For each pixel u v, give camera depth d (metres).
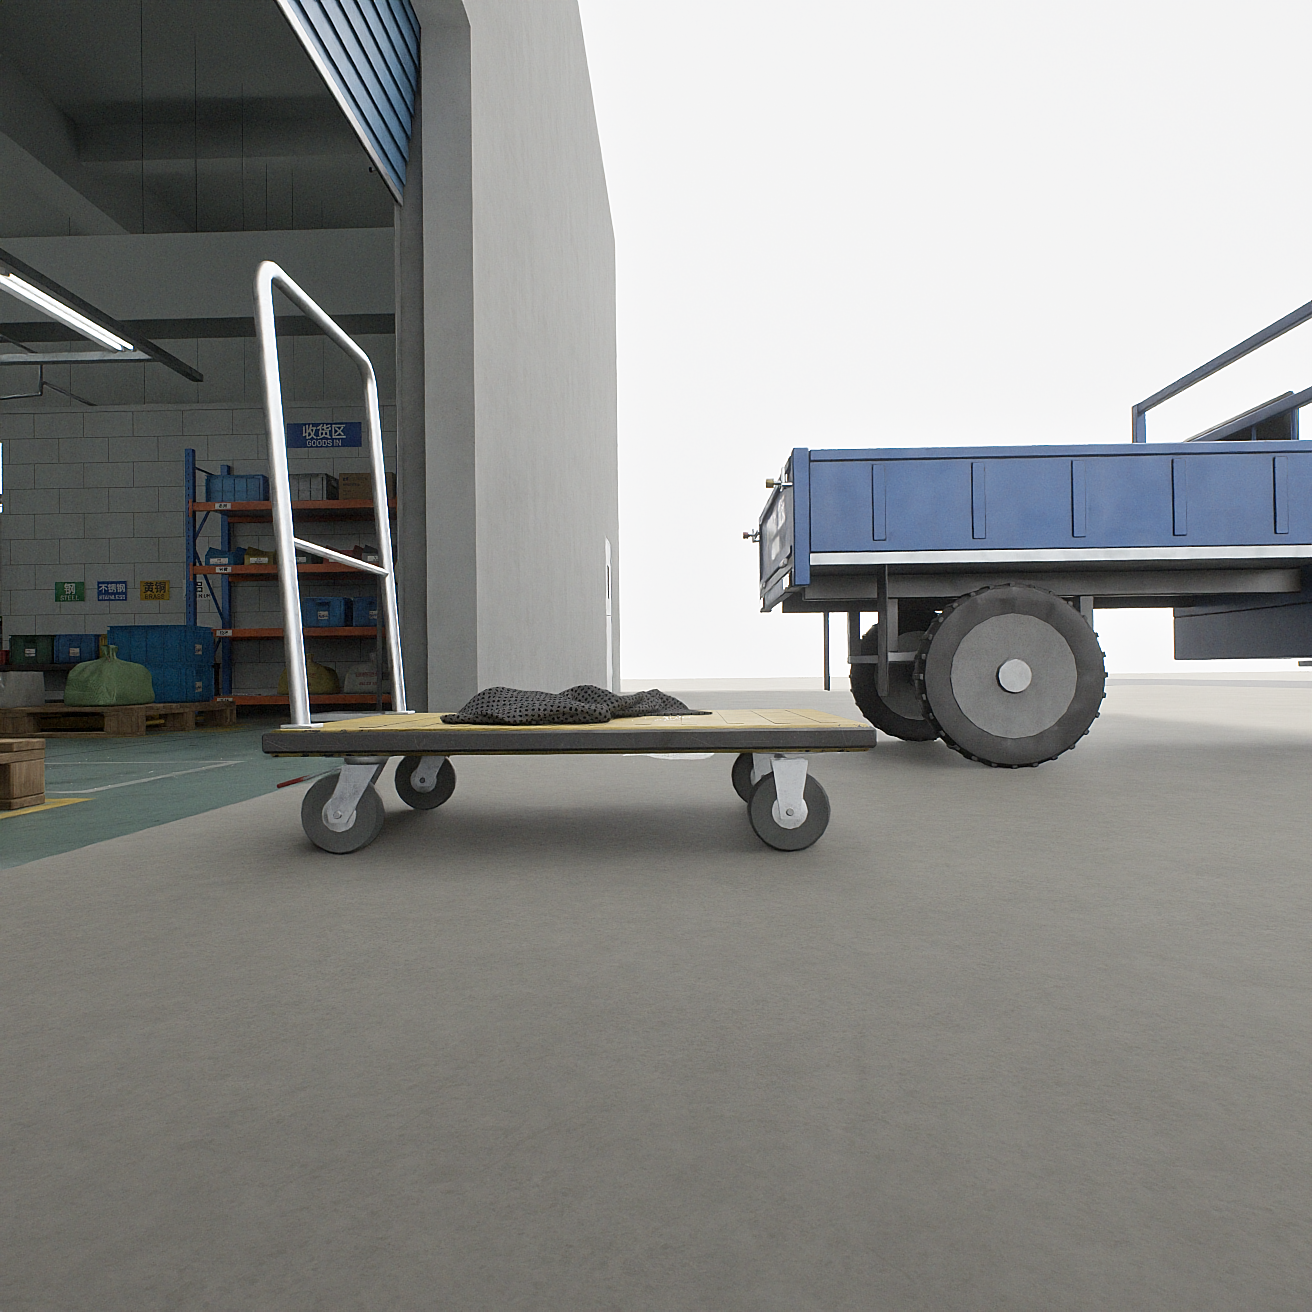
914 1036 0.669
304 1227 0.445
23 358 6.606
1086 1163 0.494
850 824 1.602
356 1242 0.433
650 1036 0.675
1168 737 3.521
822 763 2.679
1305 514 2.437
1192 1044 0.649
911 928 0.950
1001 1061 0.624
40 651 6.684
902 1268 0.409
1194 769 2.403
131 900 1.111
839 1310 0.383
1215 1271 0.405
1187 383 3.146
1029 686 2.474
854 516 2.474
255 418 7.099
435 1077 0.610
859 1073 0.608
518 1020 0.709
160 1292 0.399
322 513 6.940
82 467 7.139
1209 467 2.446
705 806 1.840
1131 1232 0.433
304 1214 0.456
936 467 2.468
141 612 7.117
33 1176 0.494
